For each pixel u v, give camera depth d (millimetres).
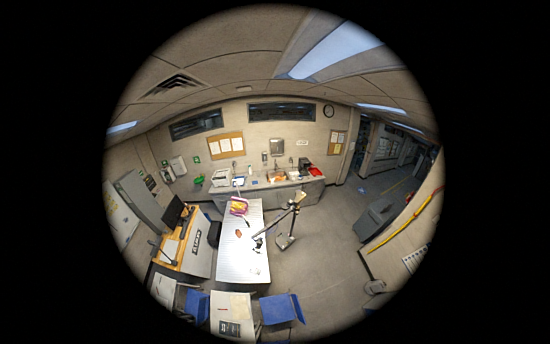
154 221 1188
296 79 826
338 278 1029
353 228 1771
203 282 975
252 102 1711
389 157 3328
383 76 242
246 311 446
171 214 1021
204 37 117
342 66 404
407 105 366
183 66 236
